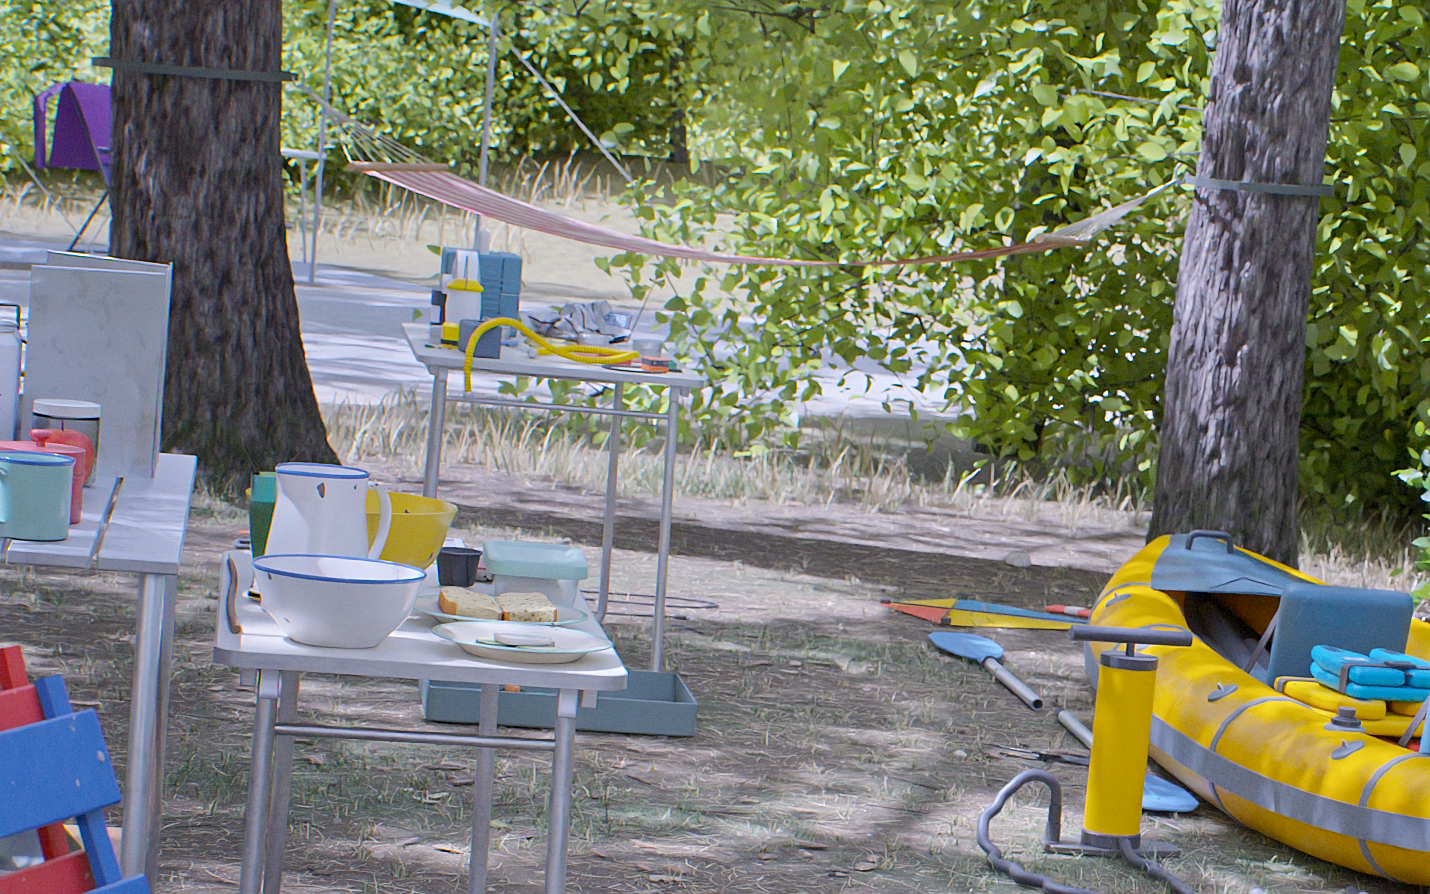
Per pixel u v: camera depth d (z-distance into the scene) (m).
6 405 4.164
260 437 10.931
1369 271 12.446
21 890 2.401
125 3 10.734
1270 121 10.573
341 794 6.610
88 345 4.250
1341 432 13.883
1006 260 13.556
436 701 7.426
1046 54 13.710
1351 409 13.920
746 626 9.316
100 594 8.676
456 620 4.073
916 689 8.563
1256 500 10.728
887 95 14.672
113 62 10.715
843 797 7.108
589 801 6.795
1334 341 14.032
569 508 11.484
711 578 10.146
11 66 28.723
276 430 10.981
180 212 10.744
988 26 12.624
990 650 9.194
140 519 3.943
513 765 7.057
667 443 7.963
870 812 6.985
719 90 30.813
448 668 3.841
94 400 4.266
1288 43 10.548
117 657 7.791
